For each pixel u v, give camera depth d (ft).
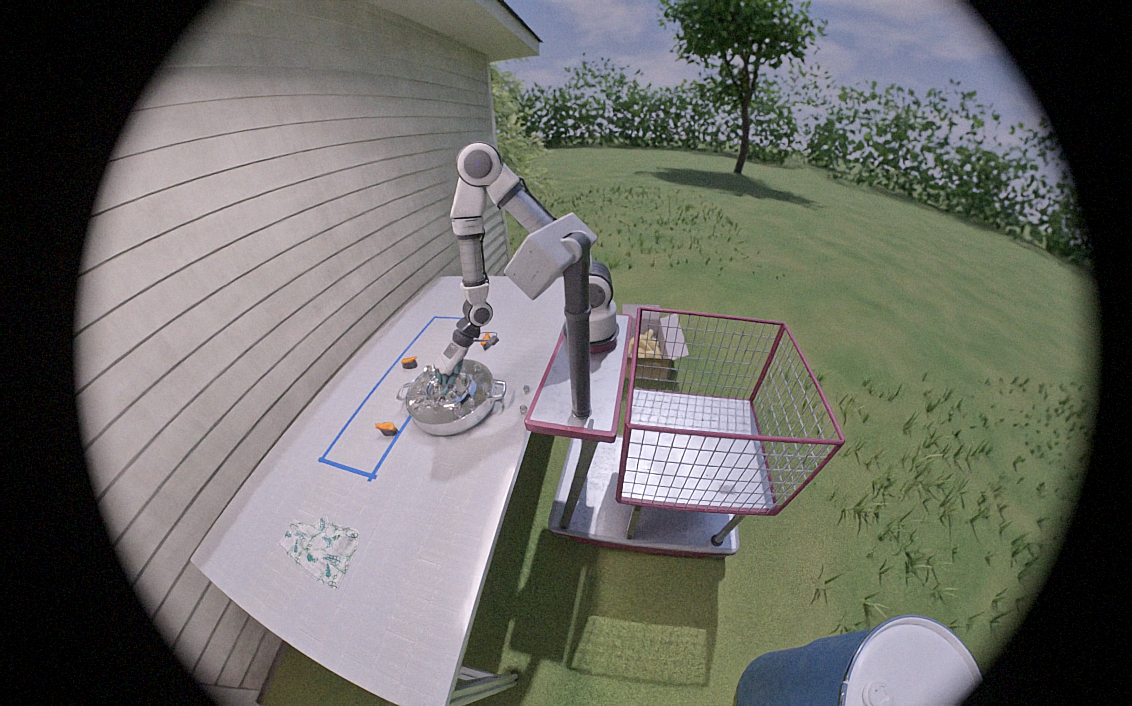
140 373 1.343
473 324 2.612
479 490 2.285
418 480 2.322
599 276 2.574
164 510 1.407
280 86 2.194
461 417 2.656
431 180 5.856
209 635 1.432
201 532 1.717
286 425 3.001
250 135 2.071
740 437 1.983
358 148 3.741
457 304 4.720
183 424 1.730
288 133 2.530
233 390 2.306
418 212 5.635
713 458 3.211
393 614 1.475
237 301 2.325
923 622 1.172
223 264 2.112
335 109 3.096
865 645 1.190
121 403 1.162
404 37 3.885
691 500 2.835
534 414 2.362
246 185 2.190
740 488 2.889
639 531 3.670
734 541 3.443
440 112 5.627
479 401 2.814
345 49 2.885
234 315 2.296
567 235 1.587
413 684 1.159
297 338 3.190
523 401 3.070
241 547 1.575
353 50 3.023
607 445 4.797
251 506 1.880
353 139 3.574
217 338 2.126
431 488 2.272
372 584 1.608
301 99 2.544
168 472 1.512
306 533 1.773
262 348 2.691
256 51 1.743
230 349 2.272
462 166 1.939
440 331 4.116
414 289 5.803
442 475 2.377
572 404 2.288
